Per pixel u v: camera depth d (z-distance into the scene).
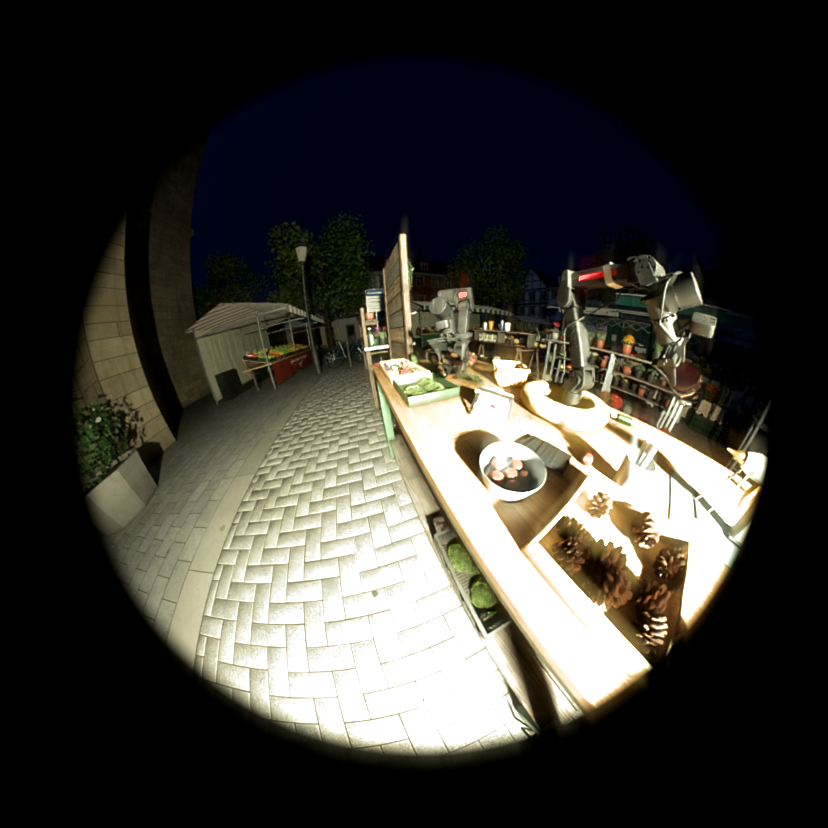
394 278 1.212
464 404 0.500
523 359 5.211
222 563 0.345
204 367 2.504
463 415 0.440
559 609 0.061
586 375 0.343
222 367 3.283
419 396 0.498
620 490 0.128
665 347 0.121
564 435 0.312
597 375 1.675
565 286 0.326
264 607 0.265
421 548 0.695
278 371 3.842
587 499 0.158
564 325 5.696
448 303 0.538
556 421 0.341
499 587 0.106
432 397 0.518
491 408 0.422
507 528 0.163
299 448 1.479
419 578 0.548
